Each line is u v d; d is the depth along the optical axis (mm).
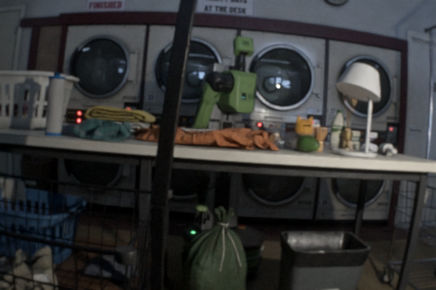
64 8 3191
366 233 3035
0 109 1538
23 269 851
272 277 2087
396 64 3193
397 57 3189
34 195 1818
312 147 1293
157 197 848
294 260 1351
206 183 1966
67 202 1804
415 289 1531
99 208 3377
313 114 3225
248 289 1908
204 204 1941
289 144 1566
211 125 2148
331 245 1613
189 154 1210
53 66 3212
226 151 1209
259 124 3229
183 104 3223
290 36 3185
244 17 3156
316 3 3184
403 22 3186
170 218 3288
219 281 1546
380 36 3157
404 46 3161
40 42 3198
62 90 1308
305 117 3222
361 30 3196
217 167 1270
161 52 3144
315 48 3190
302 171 1270
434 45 3262
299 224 3329
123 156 1269
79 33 3186
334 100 3216
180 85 833
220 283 1554
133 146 1209
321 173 1270
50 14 3194
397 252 2488
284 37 3185
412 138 3332
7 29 3191
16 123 1489
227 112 2191
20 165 3047
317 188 3275
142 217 1275
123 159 1269
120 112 1690
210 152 1209
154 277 860
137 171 3271
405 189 3362
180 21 825
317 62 3193
